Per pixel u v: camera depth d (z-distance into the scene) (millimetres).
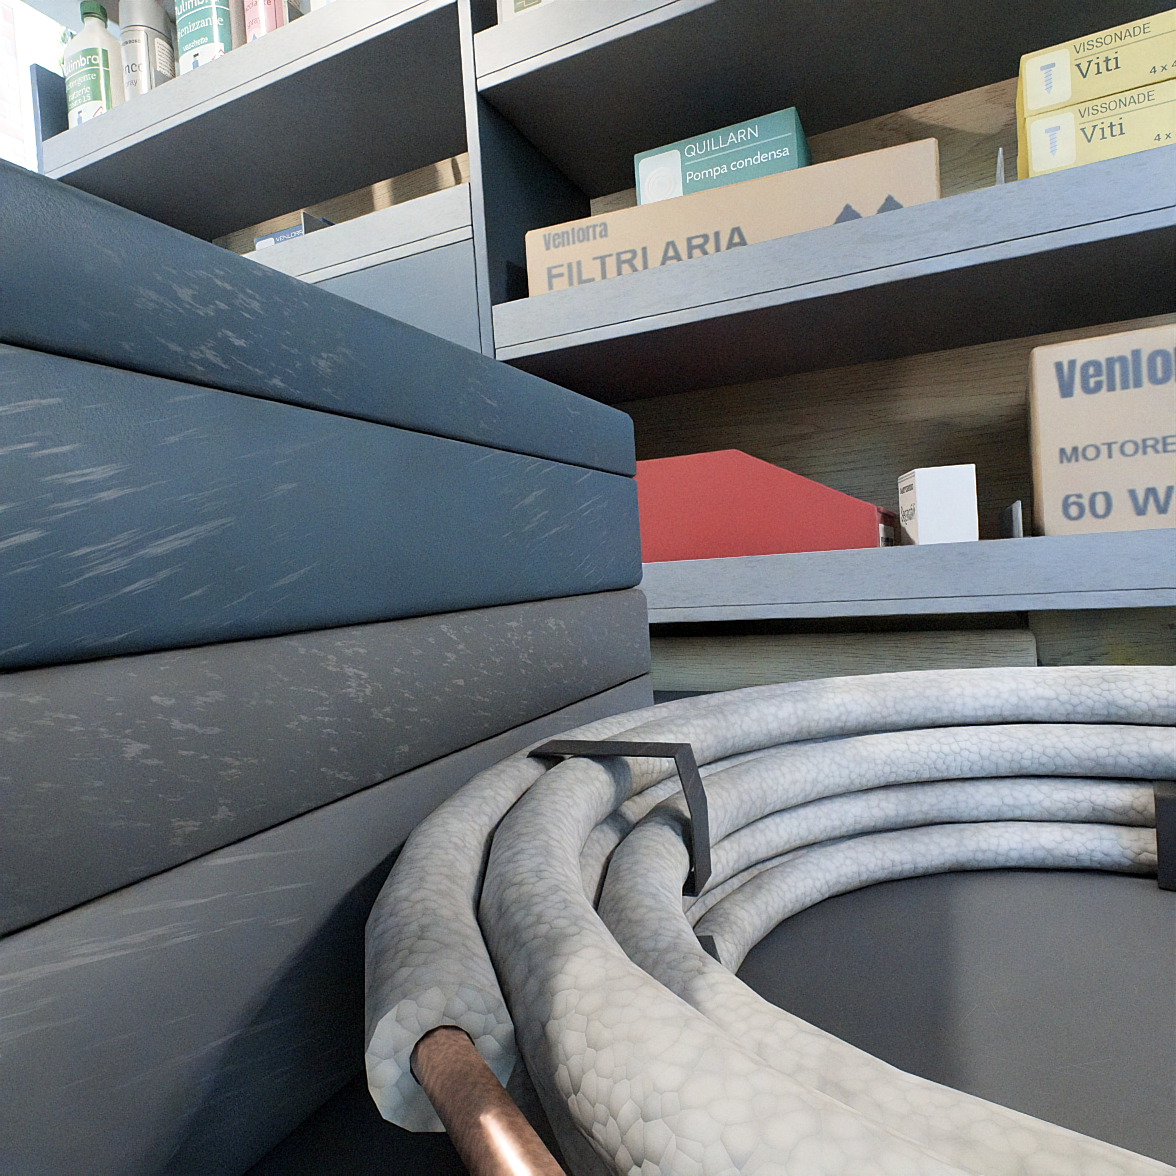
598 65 778
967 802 342
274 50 921
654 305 739
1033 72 621
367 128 1031
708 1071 95
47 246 154
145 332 172
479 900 174
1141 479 611
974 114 912
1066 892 312
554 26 768
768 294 694
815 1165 80
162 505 174
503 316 809
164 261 177
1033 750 340
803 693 354
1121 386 613
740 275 703
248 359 197
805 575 693
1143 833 321
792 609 699
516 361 818
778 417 1057
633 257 776
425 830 194
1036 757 340
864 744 341
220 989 182
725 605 725
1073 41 608
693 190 805
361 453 234
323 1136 201
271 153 1075
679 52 767
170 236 180
